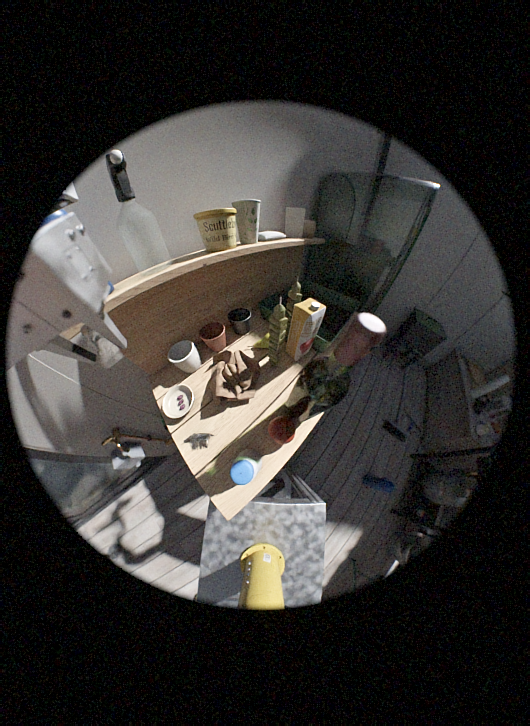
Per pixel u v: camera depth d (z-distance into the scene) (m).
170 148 0.102
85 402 0.249
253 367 0.375
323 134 0.196
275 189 0.307
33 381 0.116
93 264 0.054
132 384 0.368
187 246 0.279
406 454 0.744
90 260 0.051
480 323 0.551
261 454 0.261
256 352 0.446
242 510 0.260
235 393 0.308
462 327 0.724
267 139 0.168
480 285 0.440
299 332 0.317
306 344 0.352
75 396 0.219
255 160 0.207
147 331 0.309
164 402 0.310
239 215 0.245
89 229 0.113
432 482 0.431
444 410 0.698
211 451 0.263
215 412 0.323
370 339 0.082
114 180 0.069
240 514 0.253
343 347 0.107
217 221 0.203
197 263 0.224
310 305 0.288
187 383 0.376
